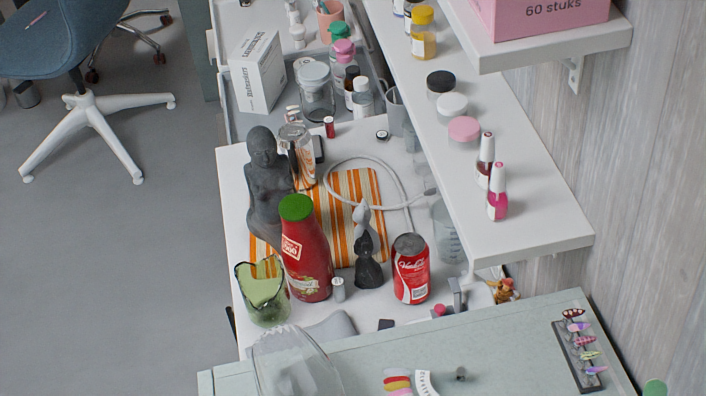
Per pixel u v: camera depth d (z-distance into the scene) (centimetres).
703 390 73.8
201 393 91.8
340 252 139.5
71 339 245.9
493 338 93.3
